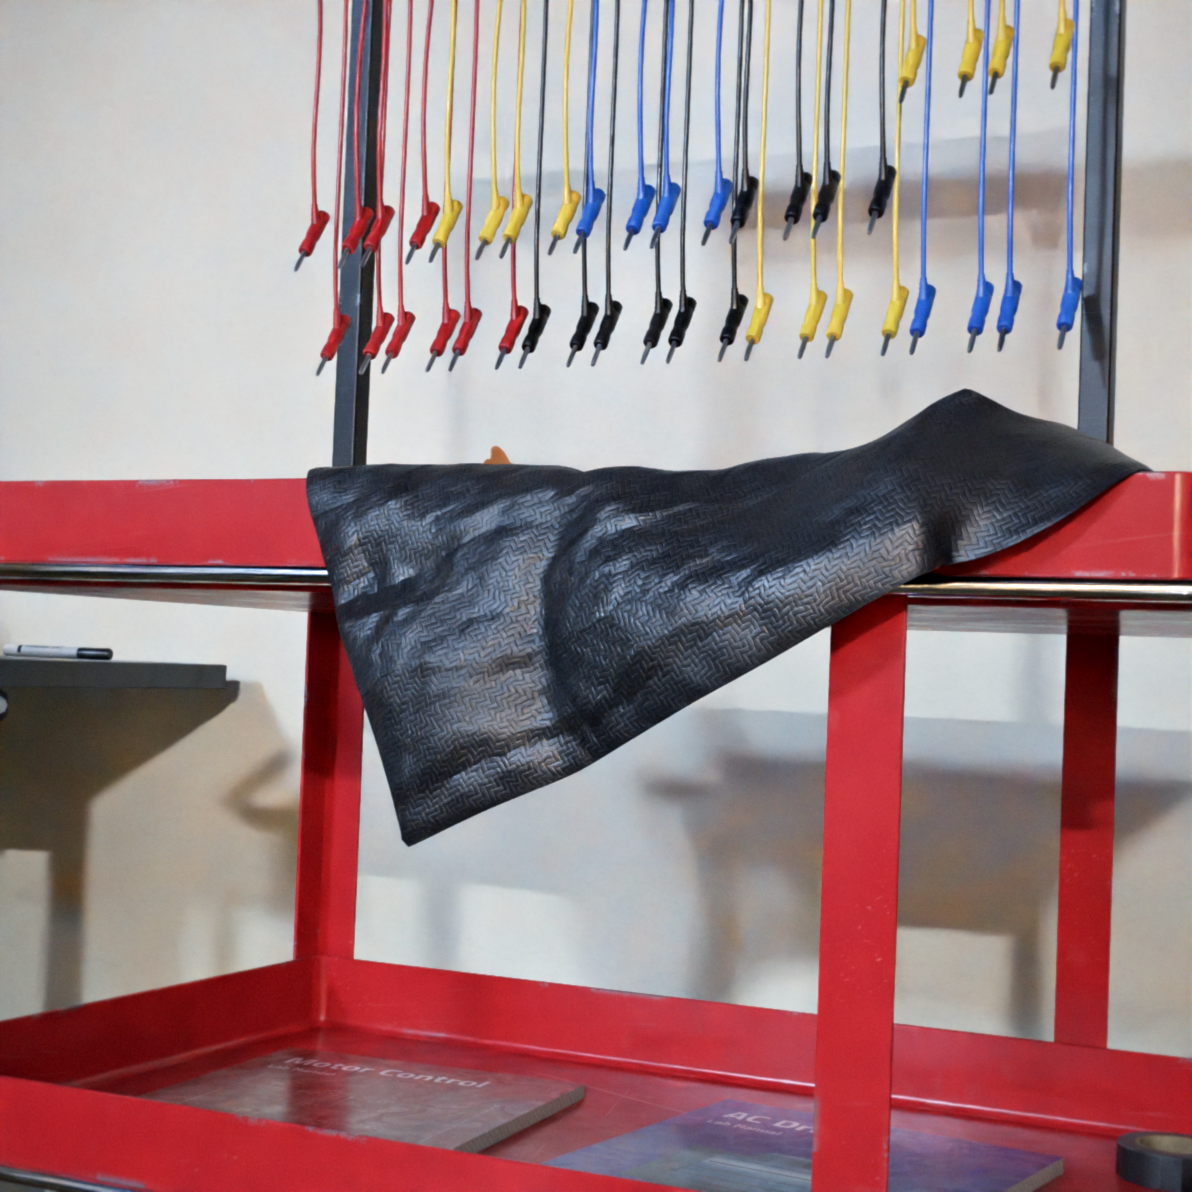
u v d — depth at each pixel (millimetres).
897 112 1259
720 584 799
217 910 2083
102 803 2156
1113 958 1673
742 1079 1306
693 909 1844
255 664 2076
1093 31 1244
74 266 2209
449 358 1988
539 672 853
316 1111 1139
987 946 1721
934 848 1746
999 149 1749
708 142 1874
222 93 2129
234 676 2087
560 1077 1301
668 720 1864
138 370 2162
